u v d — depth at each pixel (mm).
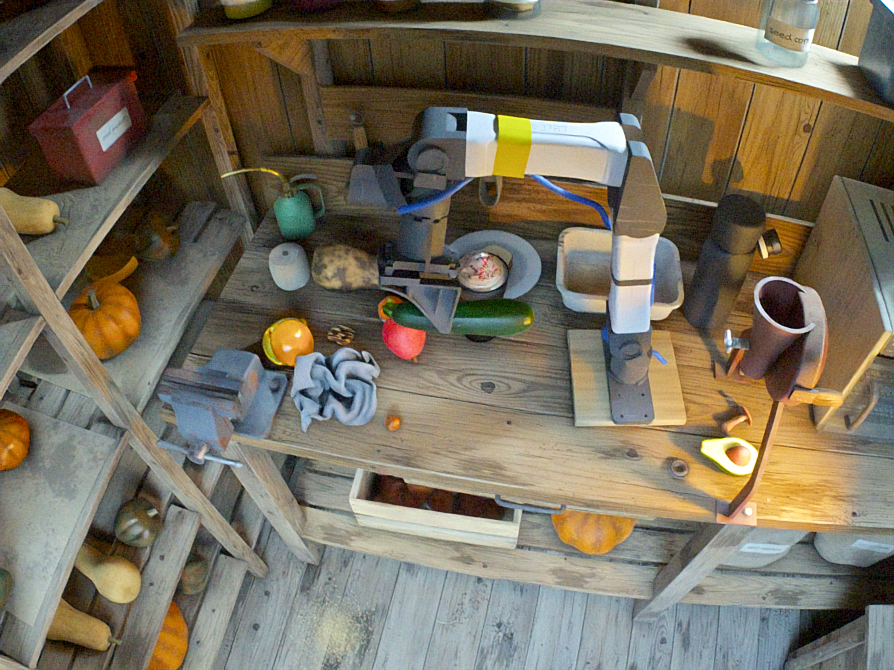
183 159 1396
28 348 754
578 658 1524
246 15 857
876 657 962
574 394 1009
